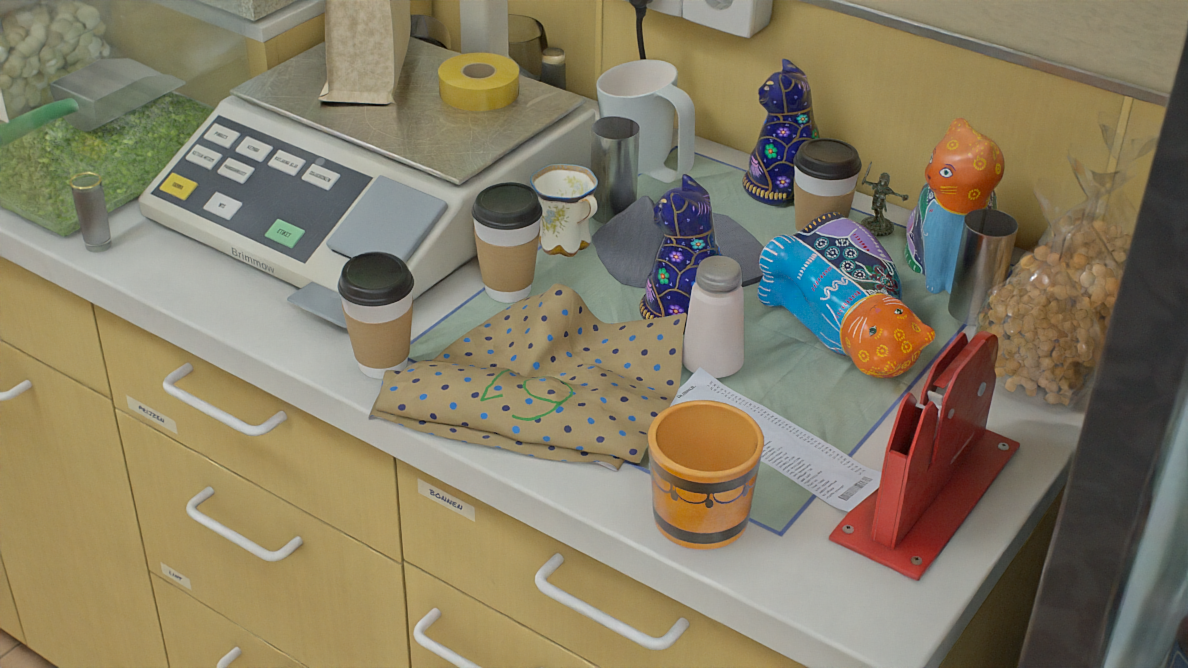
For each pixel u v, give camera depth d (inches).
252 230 60.62
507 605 56.70
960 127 58.13
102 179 64.57
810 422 54.03
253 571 66.76
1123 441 32.27
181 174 63.13
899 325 54.07
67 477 72.92
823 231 57.81
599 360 56.53
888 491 47.64
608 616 51.04
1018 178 61.92
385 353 54.52
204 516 63.91
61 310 65.41
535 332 56.10
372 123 62.54
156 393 64.14
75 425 69.83
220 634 71.59
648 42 69.45
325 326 58.09
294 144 62.65
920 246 60.67
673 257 56.00
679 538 48.81
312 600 64.99
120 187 64.54
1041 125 60.20
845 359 56.96
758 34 65.81
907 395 46.55
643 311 58.06
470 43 67.26
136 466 68.33
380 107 63.62
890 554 48.59
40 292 65.71
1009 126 61.03
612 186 62.85
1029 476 52.02
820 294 56.02
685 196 55.25
